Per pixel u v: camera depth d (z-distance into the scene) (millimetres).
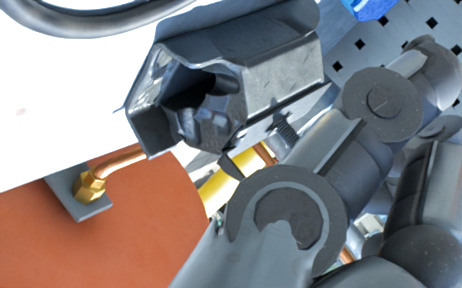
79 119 318
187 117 356
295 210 96
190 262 96
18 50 218
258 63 314
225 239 95
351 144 106
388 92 112
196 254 97
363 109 110
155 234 568
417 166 117
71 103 294
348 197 103
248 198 97
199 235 607
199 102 360
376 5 449
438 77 117
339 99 112
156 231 572
